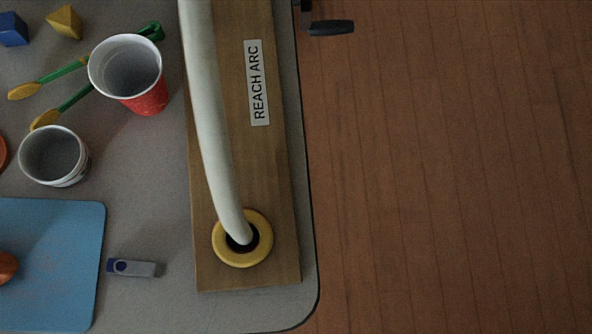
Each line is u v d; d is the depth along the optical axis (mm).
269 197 683
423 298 1401
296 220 694
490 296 1403
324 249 1430
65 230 685
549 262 1424
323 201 1461
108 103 731
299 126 725
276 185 687
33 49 750
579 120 1519
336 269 1418
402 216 1452
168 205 698
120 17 762
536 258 1427
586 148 1500
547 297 1403
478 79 1548
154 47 635
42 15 763
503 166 1486
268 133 703
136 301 669
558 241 1438
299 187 705
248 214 649
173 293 672
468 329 1383
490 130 1511
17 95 716
